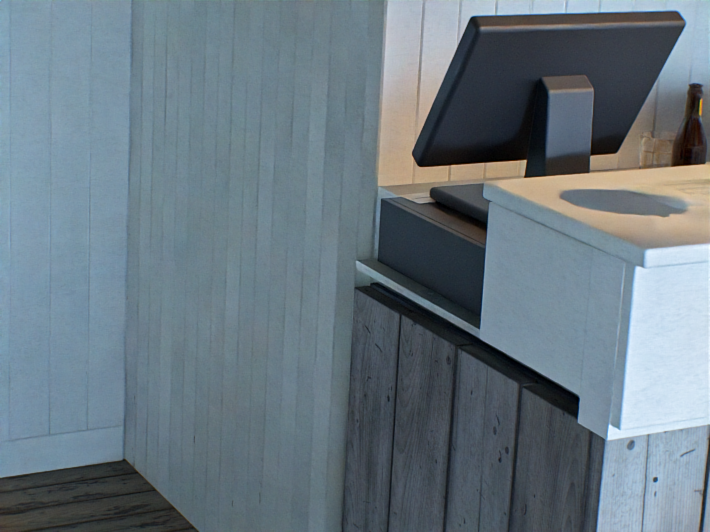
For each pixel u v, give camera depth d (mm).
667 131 3573
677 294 2174
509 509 2450
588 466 2280
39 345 4407
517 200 2346
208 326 4041
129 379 4516
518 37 2533
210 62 3908
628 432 2224
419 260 2689
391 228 2757
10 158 4249
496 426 2461
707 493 2347
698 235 2191
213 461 4081
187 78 4027
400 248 2737
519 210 2344
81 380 4484
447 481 2594
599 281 2199
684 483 2323
